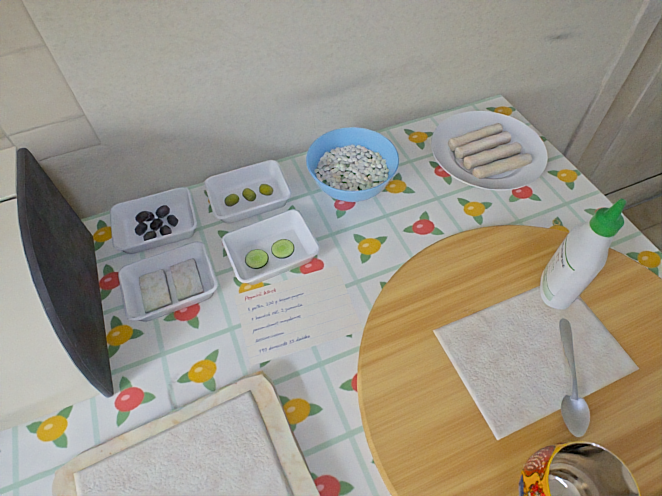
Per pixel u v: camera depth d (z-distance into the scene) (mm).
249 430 489
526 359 532
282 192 707
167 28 547
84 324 518
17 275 450
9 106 543
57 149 610
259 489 455
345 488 474
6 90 527
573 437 480
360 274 628
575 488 444
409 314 569
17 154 513
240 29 584
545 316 564
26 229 458
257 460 471
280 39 616
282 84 673
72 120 588
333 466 487
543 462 395
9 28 481
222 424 493
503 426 488
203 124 672
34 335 456
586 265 488
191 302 589
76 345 475
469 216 684
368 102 766
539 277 597
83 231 633
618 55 921
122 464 470
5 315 446
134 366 556
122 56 551
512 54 812
